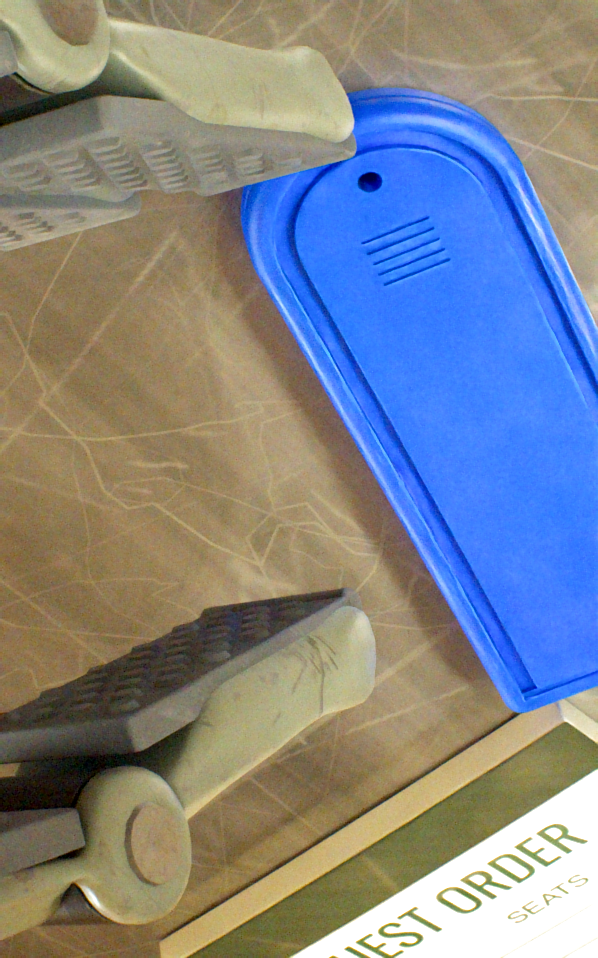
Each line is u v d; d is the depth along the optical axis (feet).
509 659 0.873
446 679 0.909
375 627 0.882
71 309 0.754
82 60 0.443
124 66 0.470
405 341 0.751
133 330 0.764
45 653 0.865
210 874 0.976
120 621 0.859
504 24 0.700
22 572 0.834
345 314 0.739
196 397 0.788
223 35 0.688
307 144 0.560
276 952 0.982
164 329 0.766
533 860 0.964
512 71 0.713
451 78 0.712
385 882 0.956
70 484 0.807
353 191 0.706
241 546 0.841
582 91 0.722
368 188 0.710
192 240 0.742
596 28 0.706
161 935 1.004
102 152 0.480
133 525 0.826
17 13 0.422
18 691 0.878
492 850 0.954
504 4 0.695
